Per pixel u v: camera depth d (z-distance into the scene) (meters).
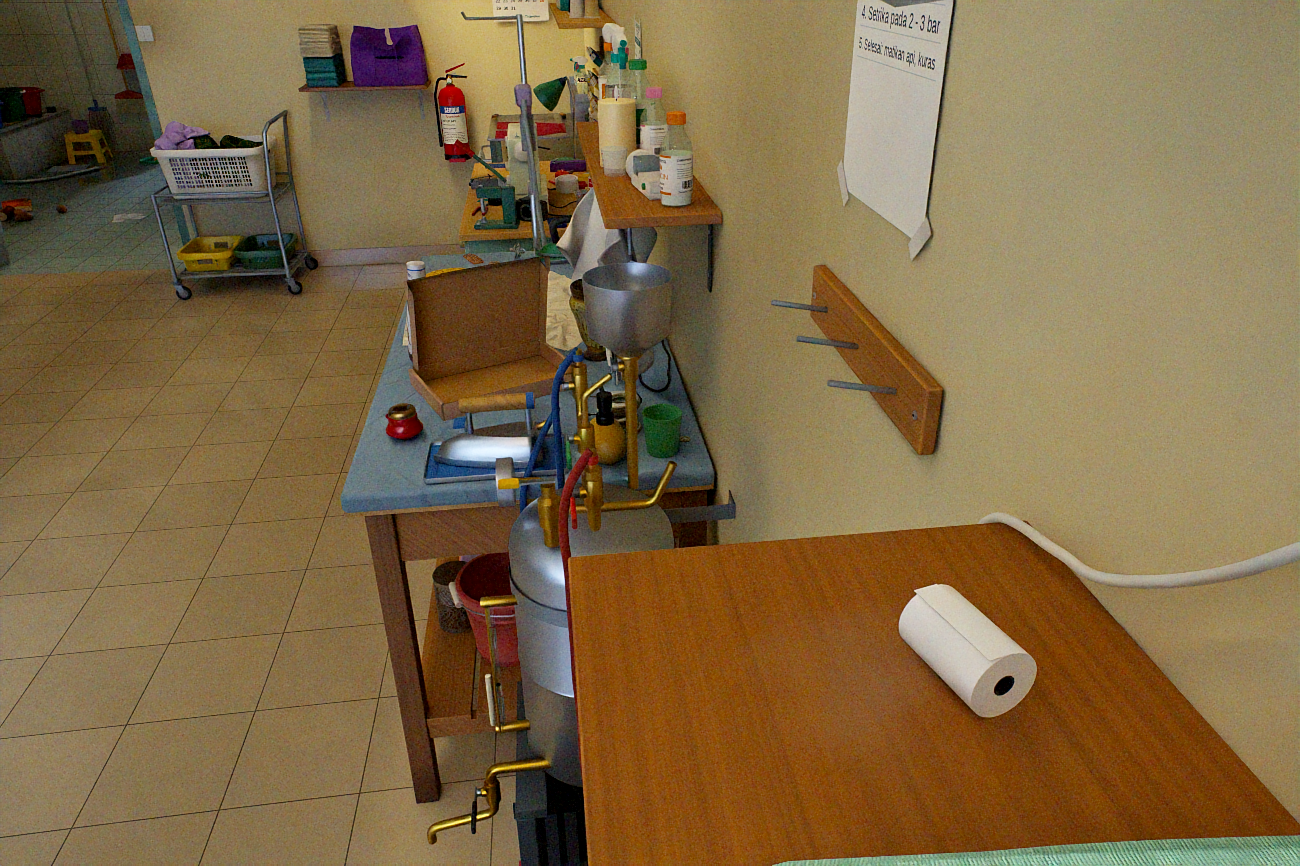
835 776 0.421
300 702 2.370
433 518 1.769
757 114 1.269
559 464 1.591
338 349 4.458
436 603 2.223
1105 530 0.522
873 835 0.394
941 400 0.721
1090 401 0.528
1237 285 0.412
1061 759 0.429
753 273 1.358
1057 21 0.537
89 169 8.036
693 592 0.541
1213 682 0.446
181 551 2.974
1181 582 0.427
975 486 0.679
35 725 2.324
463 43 5.174
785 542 0.585
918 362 0.761
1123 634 0.505
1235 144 0.409
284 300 5.091
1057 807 0.406
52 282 5.398
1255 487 0.410
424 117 5.320
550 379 2.036
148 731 2.295
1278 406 0.394
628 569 0.562
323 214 5.502
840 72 0.916
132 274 5.521
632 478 1.493
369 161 5.397
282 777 2.158
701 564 0.566
